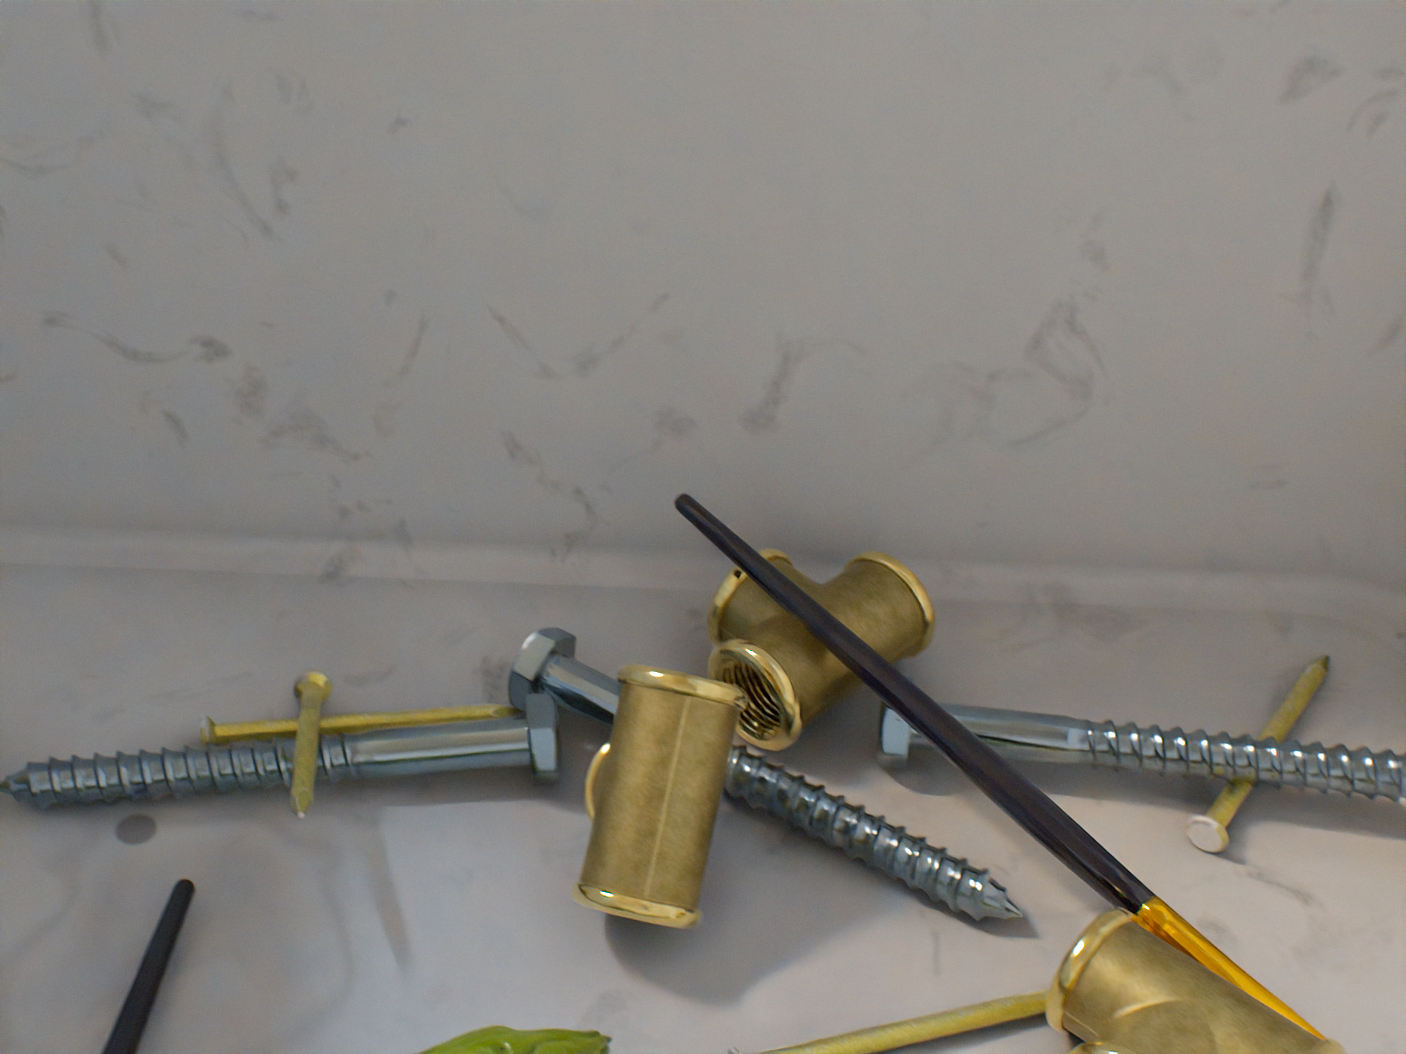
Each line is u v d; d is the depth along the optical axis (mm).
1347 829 484
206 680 521
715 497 539
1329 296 497
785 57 471
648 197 492
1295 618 538
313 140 489
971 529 540
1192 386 513
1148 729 487
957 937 460
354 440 536
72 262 511
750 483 536
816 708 494
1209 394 514
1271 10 458
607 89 478
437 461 538
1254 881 472
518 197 494
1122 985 420
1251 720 510
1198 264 494
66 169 497
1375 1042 439
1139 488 530
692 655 528
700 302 507
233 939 460
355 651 529
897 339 510
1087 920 464
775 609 505
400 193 495
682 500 509
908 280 501
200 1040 439
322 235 503
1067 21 462
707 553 549
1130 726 486
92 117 489
